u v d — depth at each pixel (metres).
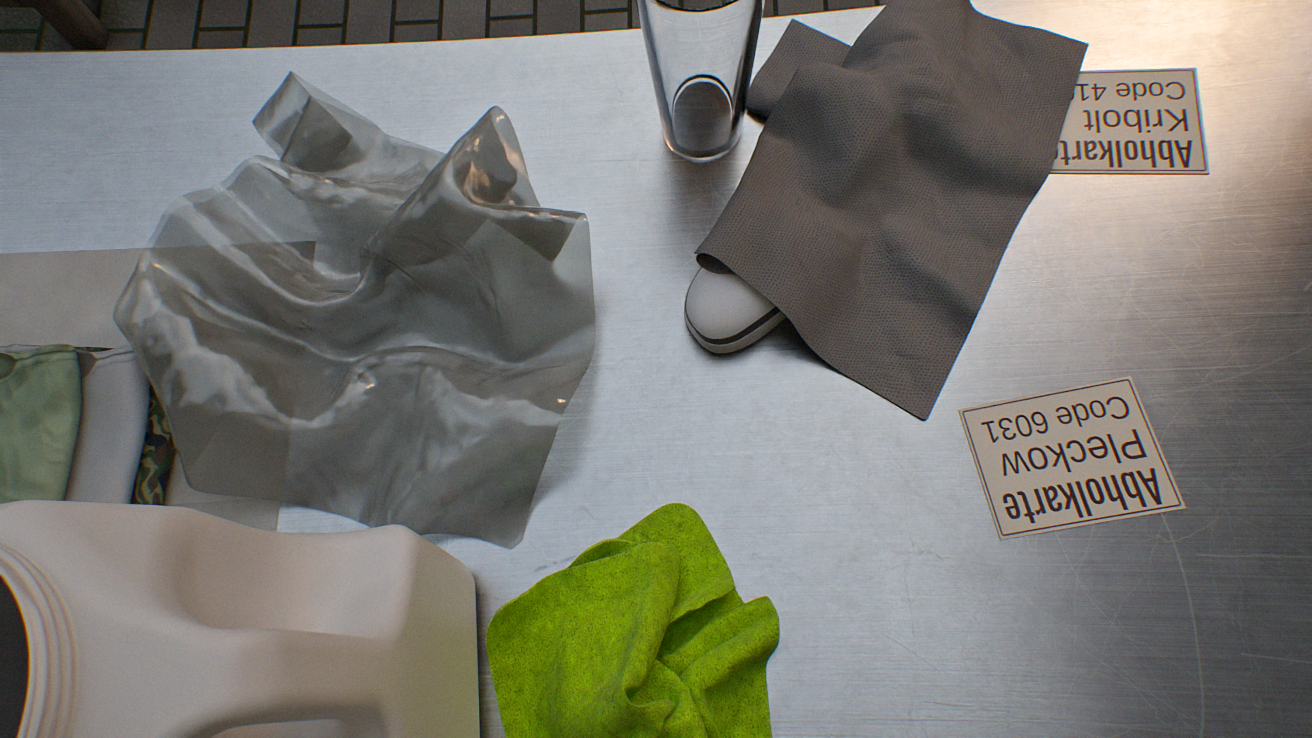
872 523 0.544
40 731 0.279
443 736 0.441
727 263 0.556
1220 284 0.580
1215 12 0.647
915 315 0.586
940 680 0.512
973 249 0.598
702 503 0.556
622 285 0.613
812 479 0.556
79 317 0.636
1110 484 0.542
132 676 0.296
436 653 0.444
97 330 0.631
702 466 0.564
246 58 0.704
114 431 0.577
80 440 0.585
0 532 0.313
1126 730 0.499
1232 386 0.558
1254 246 0.587
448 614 0.472
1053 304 0.583
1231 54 0.635
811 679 0.517
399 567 0.421
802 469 0.559
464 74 0.685
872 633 0.523
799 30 0.672
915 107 0.603
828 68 0.618
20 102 0.702
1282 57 0.630
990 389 0.567
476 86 0.680
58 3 1.747
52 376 0.582
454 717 0.462
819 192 0.606
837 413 0.569
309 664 0.329
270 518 0.576
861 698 0.512
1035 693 0.507
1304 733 0.495
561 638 0.522
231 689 0.300
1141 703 0.503
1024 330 0.579
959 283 0.579
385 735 0.382
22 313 0.640
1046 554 0.531
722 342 0.572
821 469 0.558
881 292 0.594
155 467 0.580
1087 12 0.656
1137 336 0.572
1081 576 0.526
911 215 0.608
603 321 0.605
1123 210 0.602
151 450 0.583
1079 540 0.533
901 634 0.522
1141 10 0.653
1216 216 0.595
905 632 0.522
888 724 0.507
